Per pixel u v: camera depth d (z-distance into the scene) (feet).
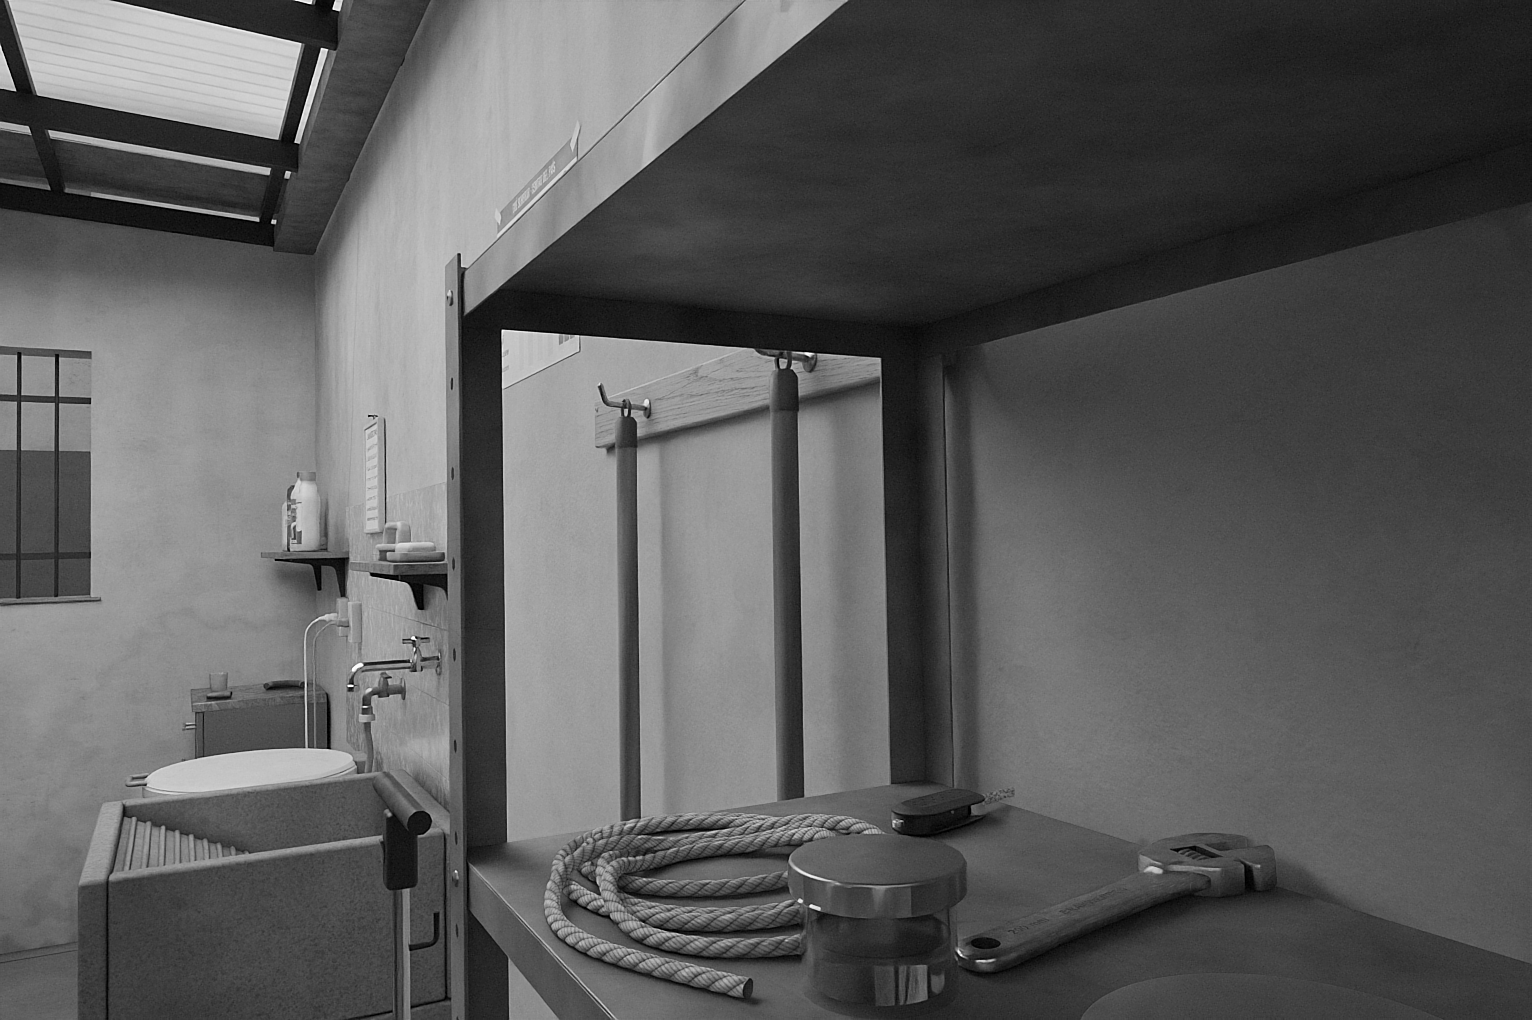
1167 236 1.804
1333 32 1.074
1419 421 1.575
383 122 9.461
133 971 5.651
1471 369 1.512
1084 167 1.456
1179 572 1.952
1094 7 1.014
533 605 5.488
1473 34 1.084
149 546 13.169
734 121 1.272
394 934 4.608
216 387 13.583
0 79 10.049
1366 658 1.645
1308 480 1.730
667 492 3.989
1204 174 1.494
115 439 13.045
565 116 5.033
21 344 12.635
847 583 2.919
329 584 12.822
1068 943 1.489
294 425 13.994
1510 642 1.468
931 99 1.220
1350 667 1.668
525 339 5.596
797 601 2.911
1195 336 1.921
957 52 1.102
